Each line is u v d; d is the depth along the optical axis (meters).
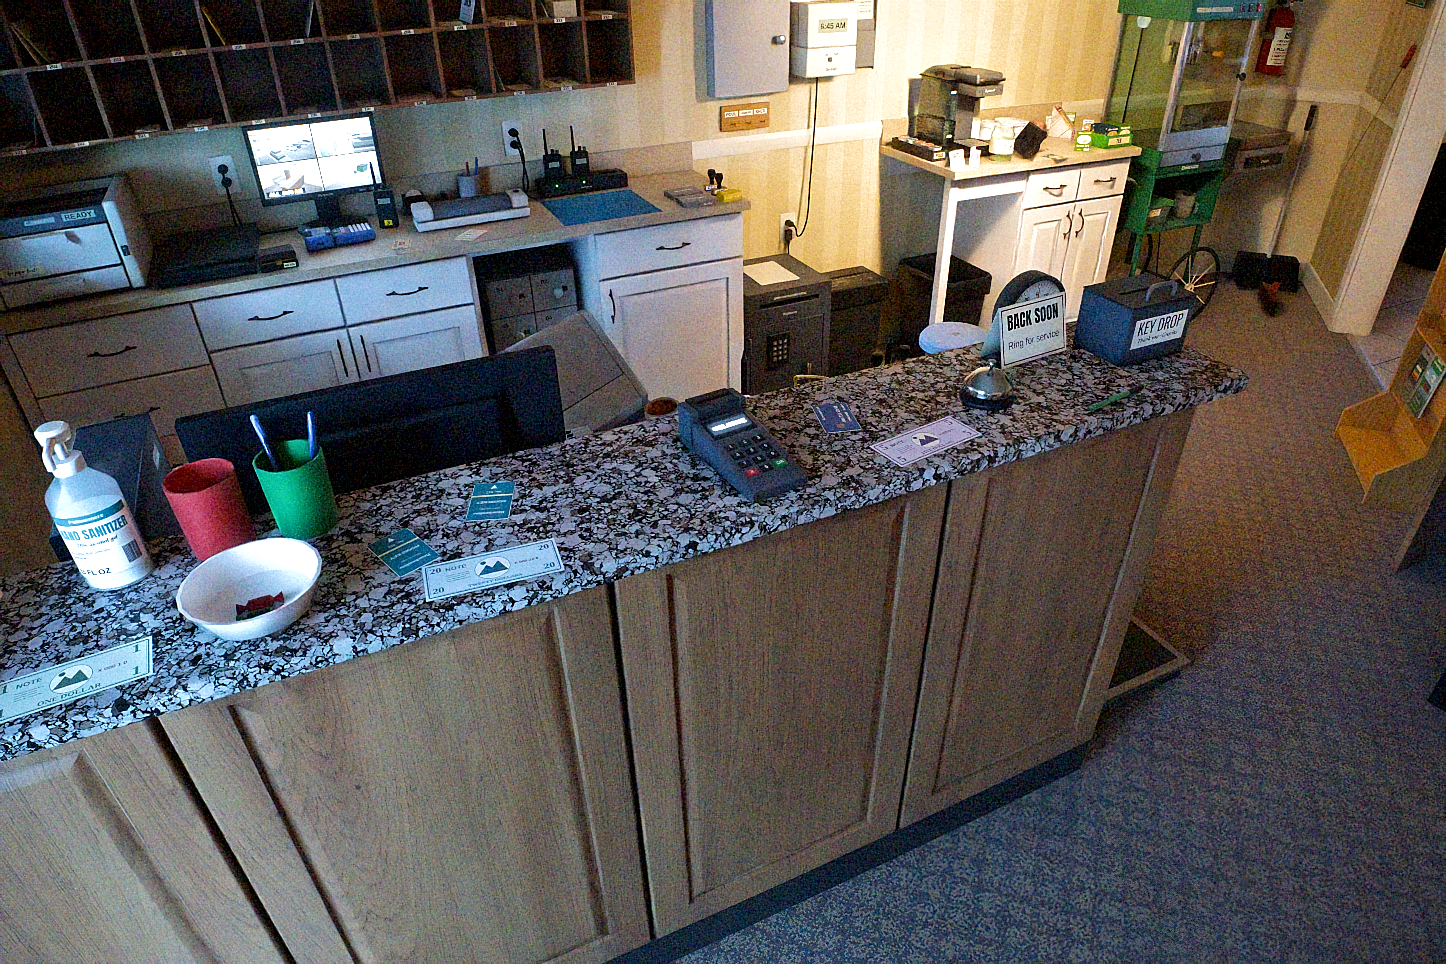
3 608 0.966
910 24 3.354
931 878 1.837
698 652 1.275
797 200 3.528
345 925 1.249
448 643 1.081
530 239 2.638
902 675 1.528
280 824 1.098
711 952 1.711
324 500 1.065
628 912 1.530
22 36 2.115
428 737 1.134
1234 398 3.608
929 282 3.624
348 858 1.179
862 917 1.768
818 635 1.374
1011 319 1.421
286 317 2.471
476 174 2.878
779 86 3.185
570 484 1.166
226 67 2.484
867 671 1.478
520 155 2.889
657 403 1.909
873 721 1.565
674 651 1.261
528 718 1.194
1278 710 2.198
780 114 3.313
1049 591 1.601
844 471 1.183
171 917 1.098
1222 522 2.881
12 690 0.859
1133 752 2.101
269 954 1.204
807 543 1.262
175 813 1.021
